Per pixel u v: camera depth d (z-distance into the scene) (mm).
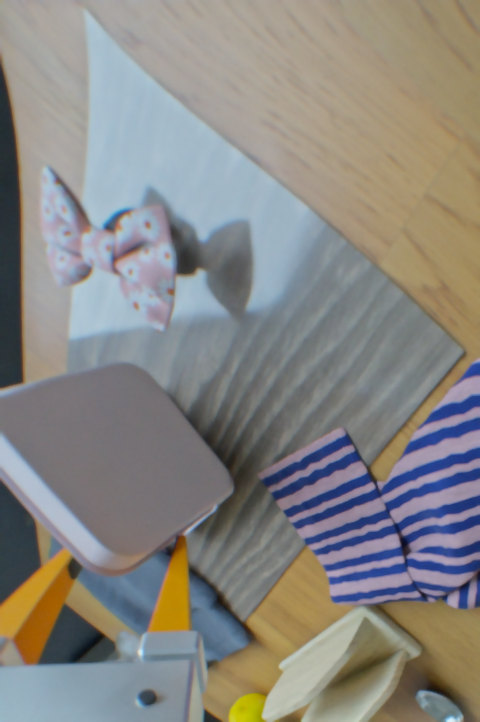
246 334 208
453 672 339
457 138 129
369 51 118
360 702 313
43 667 115
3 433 143
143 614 433
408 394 202
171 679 125
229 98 138
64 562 170
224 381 232
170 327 219
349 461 237
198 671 146
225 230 175
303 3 114
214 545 338
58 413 165
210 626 416
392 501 244
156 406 212
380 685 306
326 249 169
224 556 343
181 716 115
